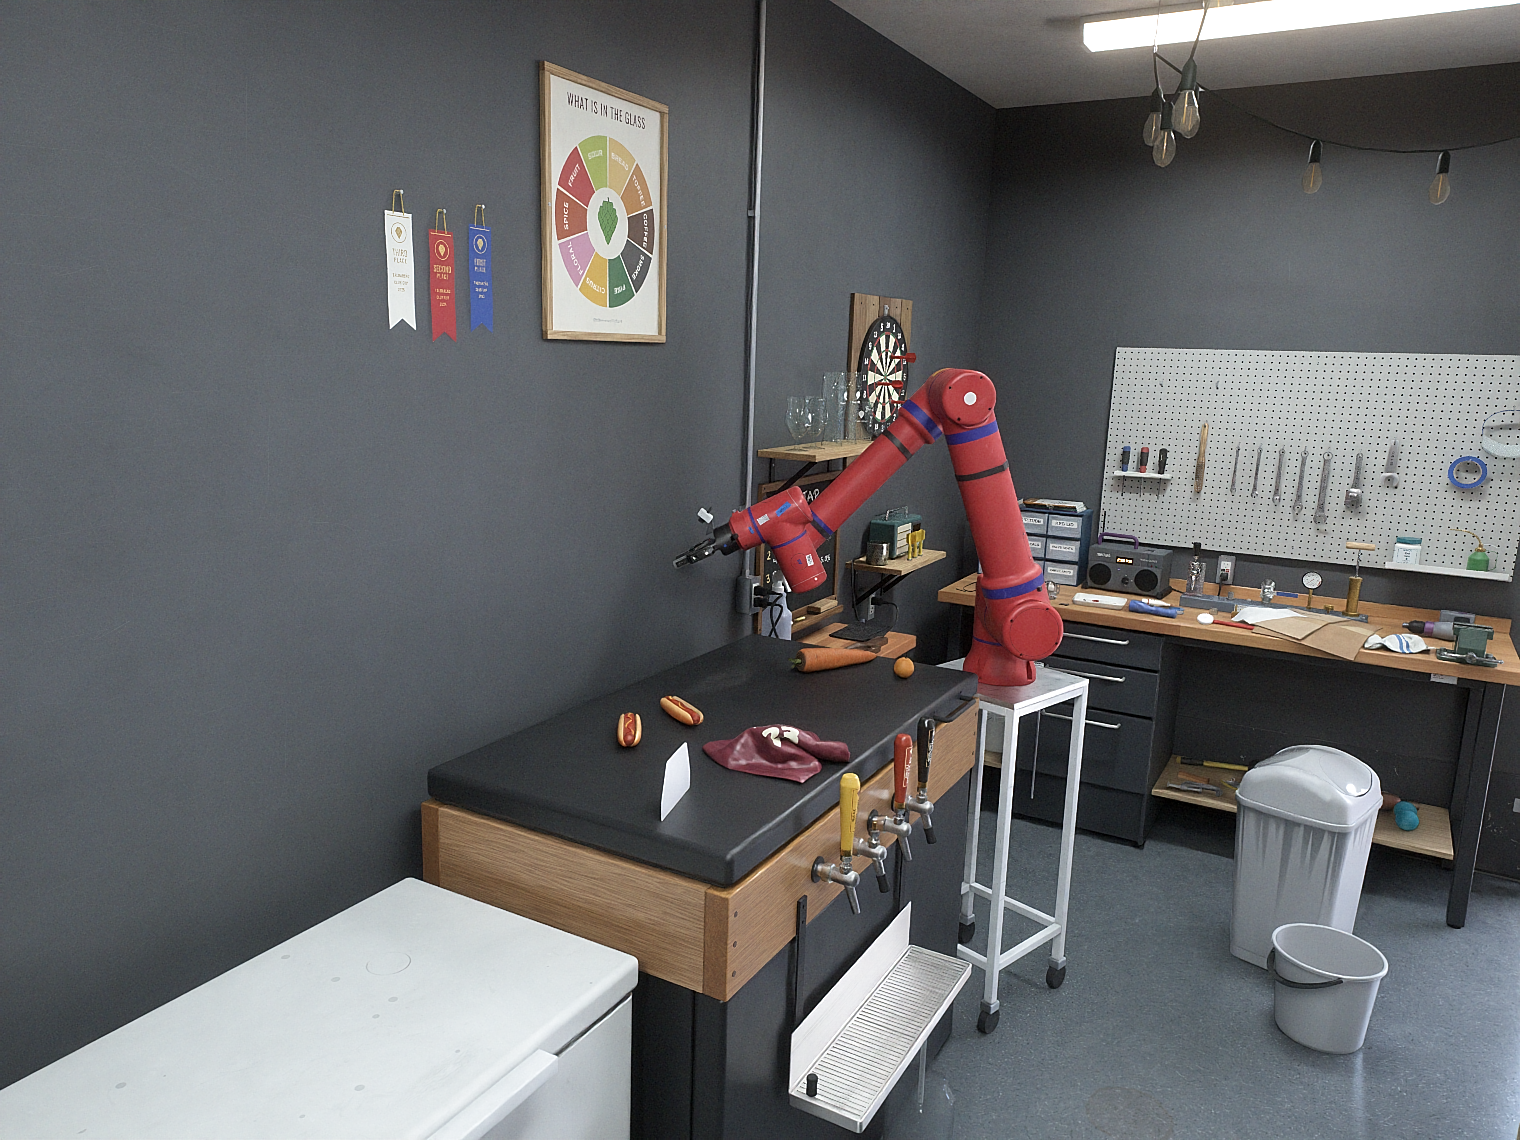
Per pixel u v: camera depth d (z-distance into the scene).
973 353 4.688
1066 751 4.216
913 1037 2.179
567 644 2.516
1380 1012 3.202
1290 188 4.072
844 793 1.946
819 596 3.641
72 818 1.585
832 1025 2.153
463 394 2.135
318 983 1.686
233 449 1.726
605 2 2.355
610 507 2.592
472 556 2.212
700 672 2.691
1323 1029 2.986
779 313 3.180
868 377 3.702
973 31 3.469
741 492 3.120
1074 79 4.033
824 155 3.296
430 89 1.975
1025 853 4.116
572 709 2.392
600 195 2.409
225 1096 1.437
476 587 2.234
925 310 4.153
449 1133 1.406
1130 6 3.189
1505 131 3.745
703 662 2.777
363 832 2.057
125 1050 1.524
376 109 1.880
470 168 2.080
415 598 2.094
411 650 2.102
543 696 2.465
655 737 2.237
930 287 4.167
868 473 2.851
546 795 1.937
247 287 1.713
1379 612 4.130
